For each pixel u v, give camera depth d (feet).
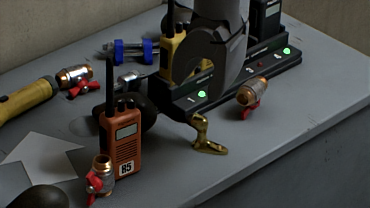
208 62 5.806
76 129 5.592
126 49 6.099
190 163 5.396
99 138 5.132
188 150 5.481
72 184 5.233
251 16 5.986
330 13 8.096
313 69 6.129
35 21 6.004
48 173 5.288
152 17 6.531
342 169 6.246
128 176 5.297
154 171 5.335
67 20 6.179
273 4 5.976
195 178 5.302
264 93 5.915
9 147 5.451
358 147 6.259
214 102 5.761
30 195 4.812
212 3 4.882
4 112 5.491
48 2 6.005
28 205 4.801
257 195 5.706
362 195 6.592
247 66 5.980
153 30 6.409
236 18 4.987
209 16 4.927
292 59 6.100
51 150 5.436
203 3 4.904
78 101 5.794
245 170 5.411
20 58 6.058
